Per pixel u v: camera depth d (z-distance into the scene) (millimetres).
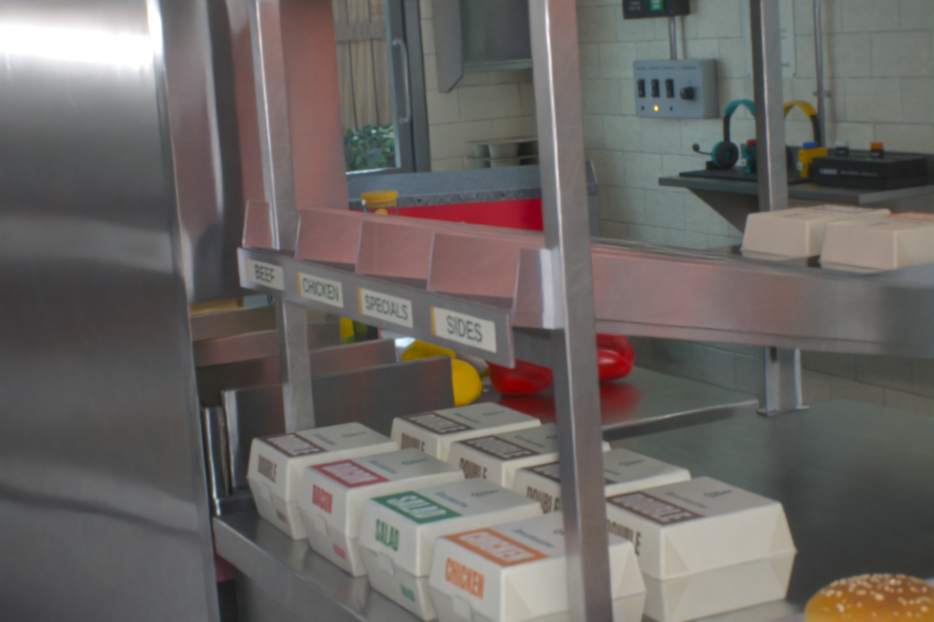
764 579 1463
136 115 1792
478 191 4086
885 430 2016
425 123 5222
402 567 1497
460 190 4126
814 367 4372
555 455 1688
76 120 1767
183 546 1863
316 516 1667
